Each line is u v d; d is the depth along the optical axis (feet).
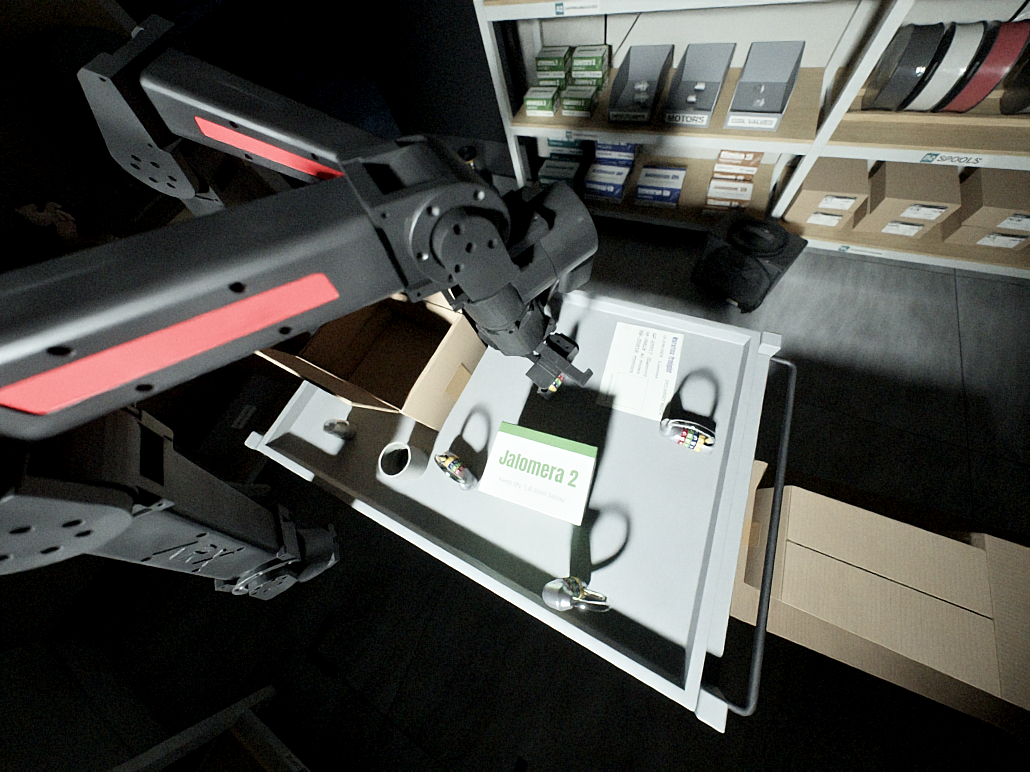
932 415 3.622
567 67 4.467
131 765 2.498
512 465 1.284
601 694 3.125
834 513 1.891
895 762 2.635
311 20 13.218
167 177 0.981
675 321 1.613
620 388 1.572
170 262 0.423
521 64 5.263
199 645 3.964
